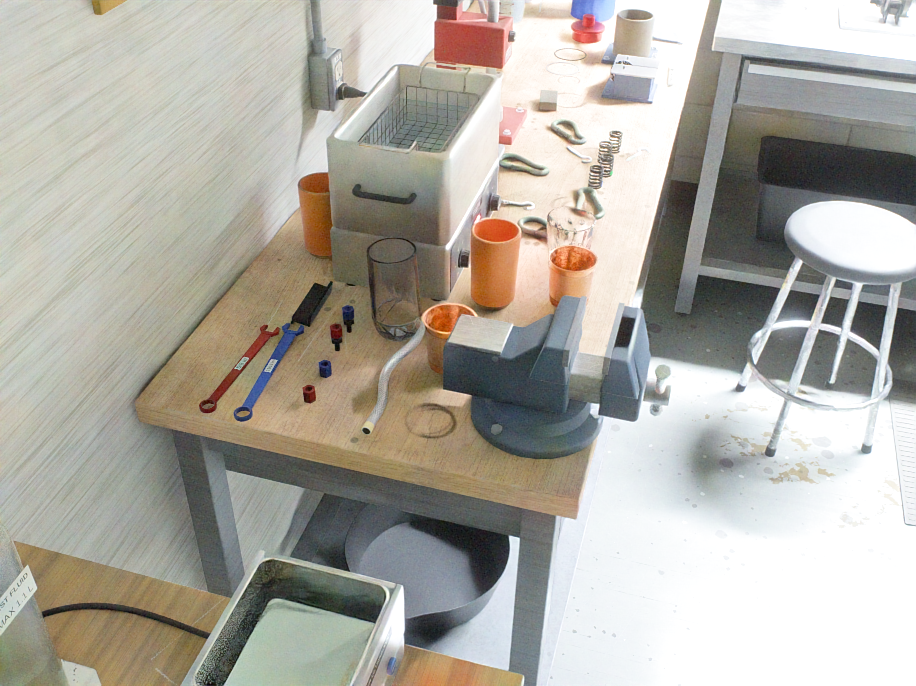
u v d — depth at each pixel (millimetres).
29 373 1163
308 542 2087
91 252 1239
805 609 2209
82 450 1302
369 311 1569
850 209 2423
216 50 1450
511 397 1324
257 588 1002
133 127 1278
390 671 967
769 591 2248
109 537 1411
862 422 2718
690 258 2978
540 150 2036
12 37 1030
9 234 1083
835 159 3179
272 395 1402
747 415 2735
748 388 2829
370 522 2071
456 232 1551
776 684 2054
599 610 2199
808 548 2352
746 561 2318
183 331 1512
